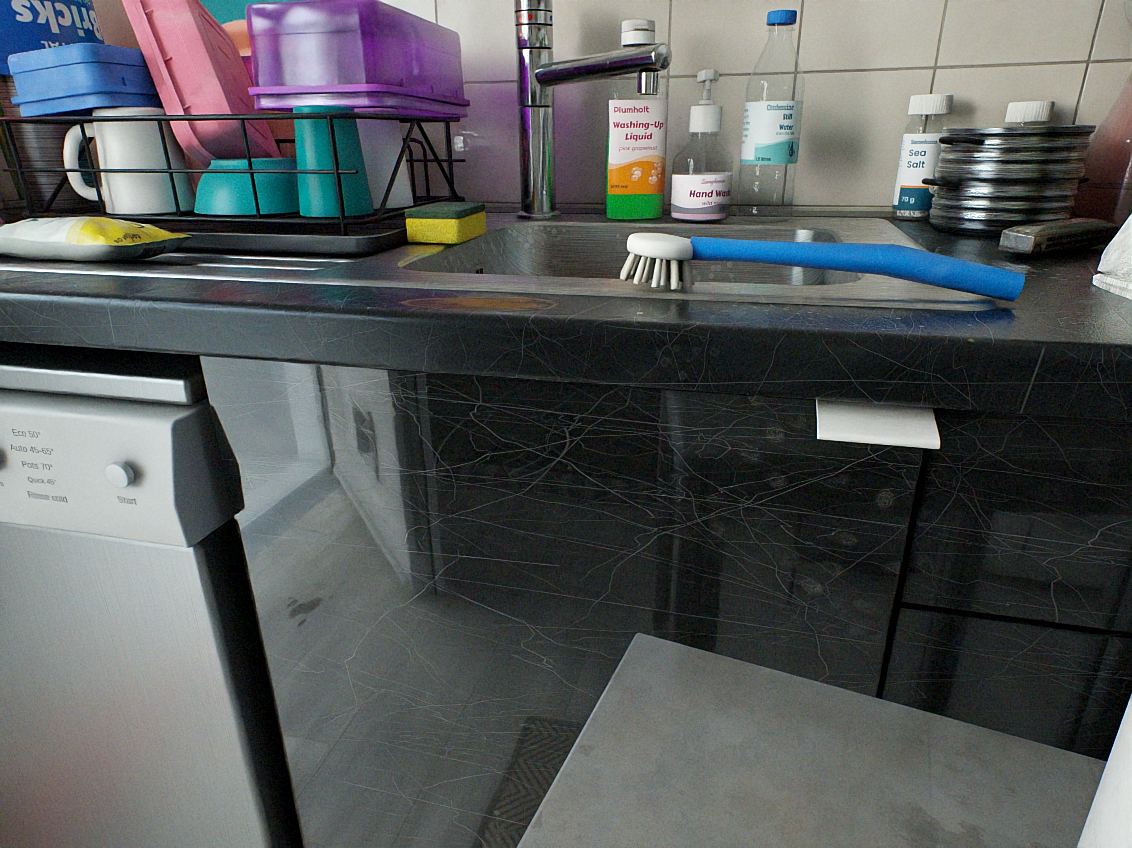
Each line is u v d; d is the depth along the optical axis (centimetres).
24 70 70.5
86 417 54.7
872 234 73.4
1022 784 28.7
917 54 83.6
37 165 91.7
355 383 50.1
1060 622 44.5
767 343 40.0
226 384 53.0
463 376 47.8
